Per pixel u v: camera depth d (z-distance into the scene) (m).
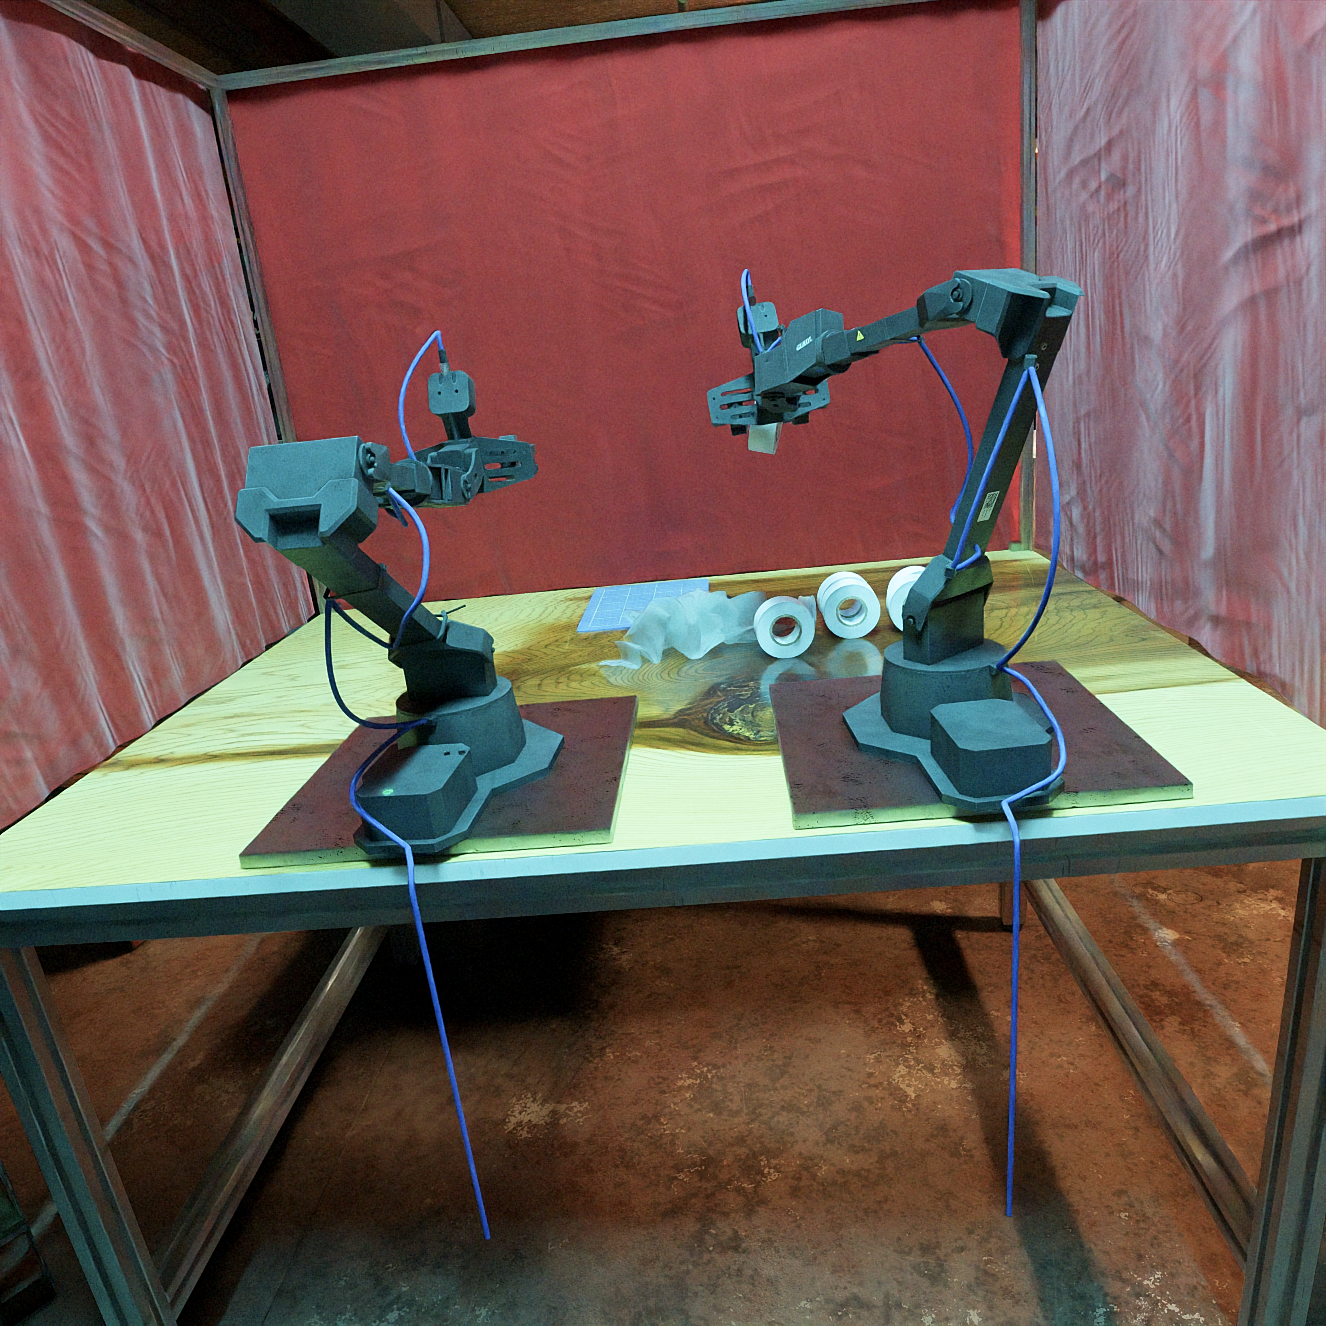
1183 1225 1.325
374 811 0.853
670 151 1.636
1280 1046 0.960
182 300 1.490
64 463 1.177
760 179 1.644
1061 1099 1.571
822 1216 1.405
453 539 1.856
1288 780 0.849
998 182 1.638
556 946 2.144
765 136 1.624
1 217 1.098
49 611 1.137
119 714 1.260
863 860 0.862
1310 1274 1.003
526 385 1.772
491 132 1.638
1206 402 1.148
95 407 1.252
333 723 1.258
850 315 1.709
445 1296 1.339
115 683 1.252
